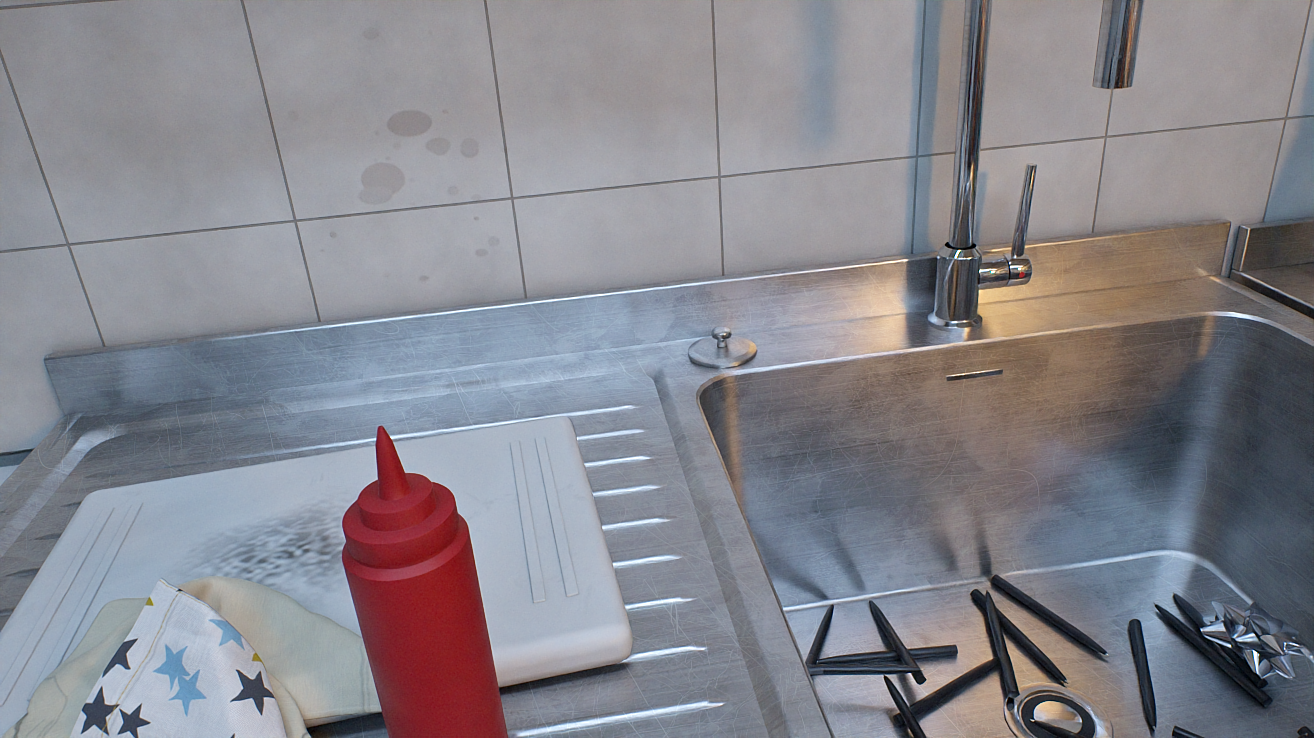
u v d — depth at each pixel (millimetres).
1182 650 895
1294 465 881
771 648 541
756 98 870
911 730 814
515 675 523
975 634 934
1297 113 958
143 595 587
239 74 797
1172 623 922
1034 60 894
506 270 904
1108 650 902
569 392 871
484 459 712
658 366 895
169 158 817
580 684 534
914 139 909
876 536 968
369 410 865
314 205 852
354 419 851
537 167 867
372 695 505
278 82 804
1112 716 830
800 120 885
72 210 823
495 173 864
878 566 984
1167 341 929
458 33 809
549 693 529
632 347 938
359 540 382
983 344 900
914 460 939
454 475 693
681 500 696
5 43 761
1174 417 965
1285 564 902
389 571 384
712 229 918
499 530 625
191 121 807
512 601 558
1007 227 964
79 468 803
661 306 927
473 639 416
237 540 635
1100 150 943
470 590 410
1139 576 996
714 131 877
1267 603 930
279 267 871
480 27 809
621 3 818
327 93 813
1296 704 828
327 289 886
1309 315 922
